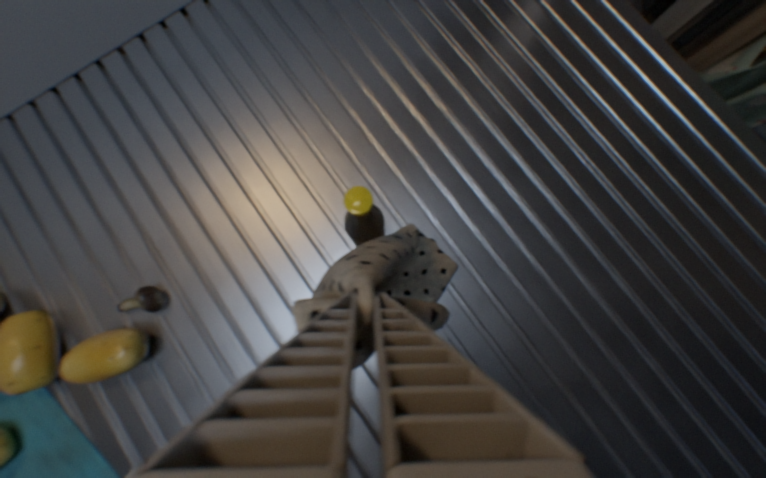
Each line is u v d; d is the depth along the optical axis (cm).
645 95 43.8
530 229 41.3
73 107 44.7
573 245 40.9
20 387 35.1
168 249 41.5
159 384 39.1
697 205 41.5
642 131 43.1
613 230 41.5
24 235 42.1
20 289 41.0
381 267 16.9
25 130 44.3
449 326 39.7
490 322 39.7
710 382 38.3
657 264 40.4
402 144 43.3
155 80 45.1
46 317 38.7
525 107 43.8
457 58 45.0
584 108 43.7
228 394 7.2
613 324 39.4
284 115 44.1
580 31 45.4
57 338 38.8
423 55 45.2
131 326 40.8
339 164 43.0
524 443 6.6
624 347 39.0
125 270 41.2
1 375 34.5
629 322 39.5
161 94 44.8
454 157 43.0
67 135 44.1
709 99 43.6
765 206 41.5
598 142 44.0
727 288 40.9
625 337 39.2
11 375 34.7
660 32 61.9
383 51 45.3
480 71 44.8
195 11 46.7
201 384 39.8
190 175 43.0
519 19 45.8
